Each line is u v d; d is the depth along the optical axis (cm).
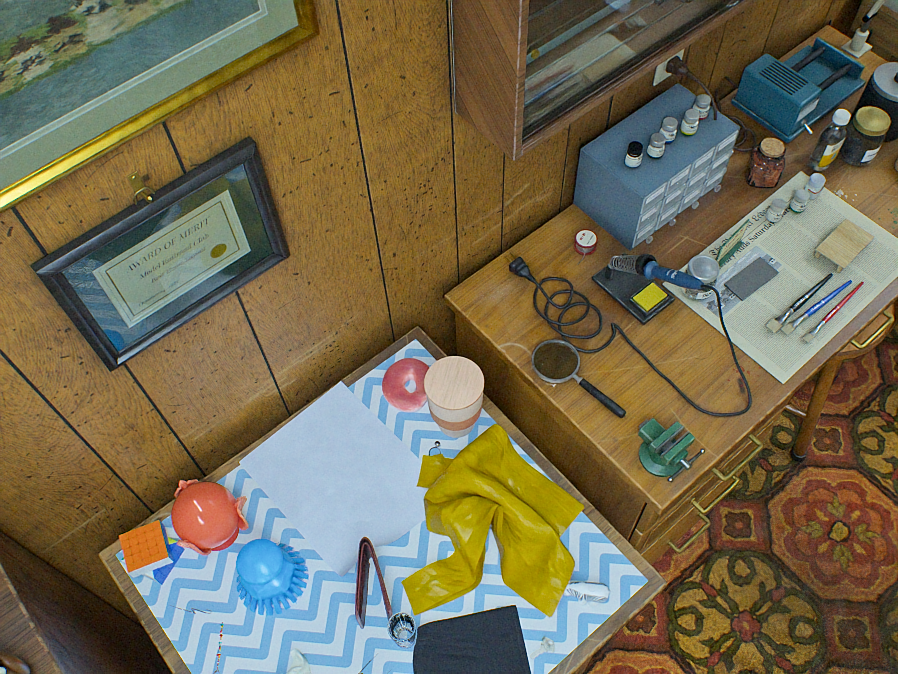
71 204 89.6
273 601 125.8
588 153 150.7
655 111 155.4
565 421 143.0
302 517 134.7
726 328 148.5
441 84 116.7
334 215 120.7
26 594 106.9
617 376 144.7
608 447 138.2
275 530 133.9
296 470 138.8
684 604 199.6
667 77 158.7
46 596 115.1
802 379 143.3
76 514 127.8
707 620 197.5
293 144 105.6
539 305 152.5
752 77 166.5
